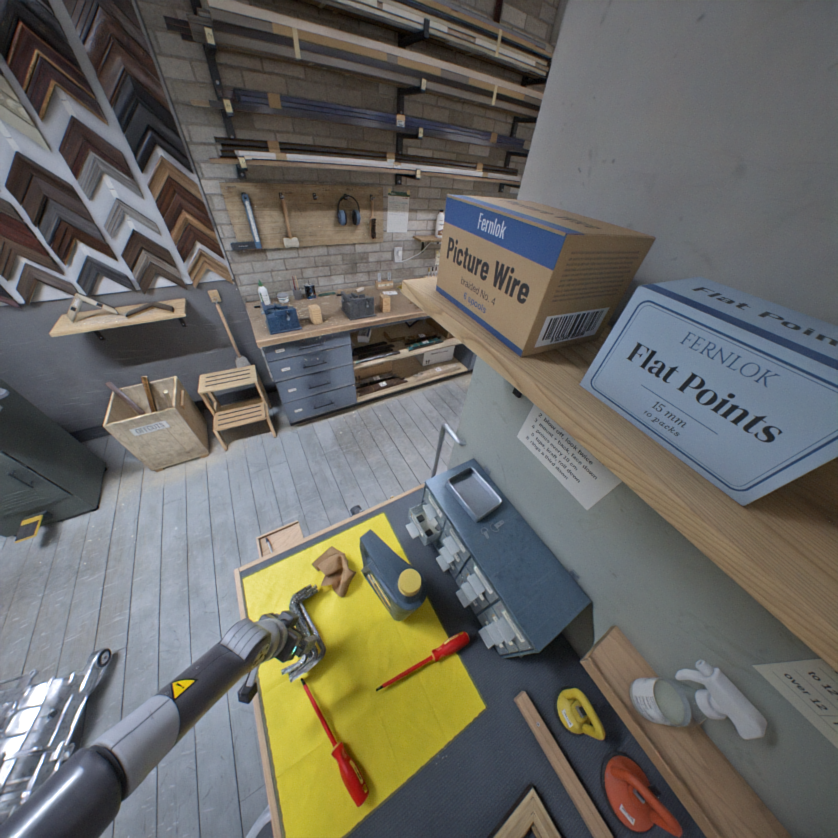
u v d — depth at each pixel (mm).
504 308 306
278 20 1105
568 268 246
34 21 947
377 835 473
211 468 1977
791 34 201
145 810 937
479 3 1547
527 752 565
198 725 1105
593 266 260
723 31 228
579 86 333
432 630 710
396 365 2900
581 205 380
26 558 1449
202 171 1460
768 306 212
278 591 736
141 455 1764
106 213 1369
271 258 1906
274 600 720
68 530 1574
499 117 2019
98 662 1136
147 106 1203
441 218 2235
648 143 297
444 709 603
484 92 1648
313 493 1927
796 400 155
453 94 1580
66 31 1004
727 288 237
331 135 1632
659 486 200
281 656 505
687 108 263
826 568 163
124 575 1452
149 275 1602
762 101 224
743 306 202
